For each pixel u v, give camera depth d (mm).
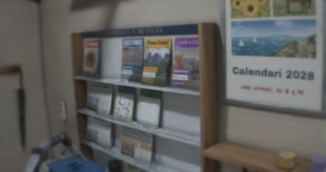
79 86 2435
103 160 2463
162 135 1777
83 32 2382
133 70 1986
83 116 2483
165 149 1925
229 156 1409
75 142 2810
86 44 2378
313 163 1153
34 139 3073
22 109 2879
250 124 1503
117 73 1993
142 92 1982
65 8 2610
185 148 1803
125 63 2042
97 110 2311
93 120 2404
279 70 1350
